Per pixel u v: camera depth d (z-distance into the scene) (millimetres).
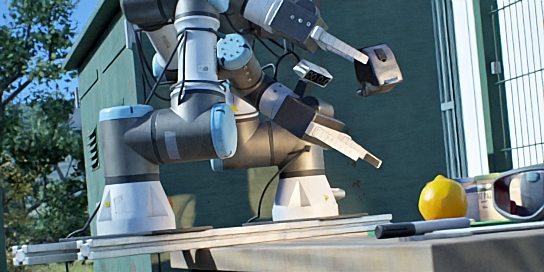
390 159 3486
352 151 2777
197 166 3404
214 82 2621
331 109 2887
